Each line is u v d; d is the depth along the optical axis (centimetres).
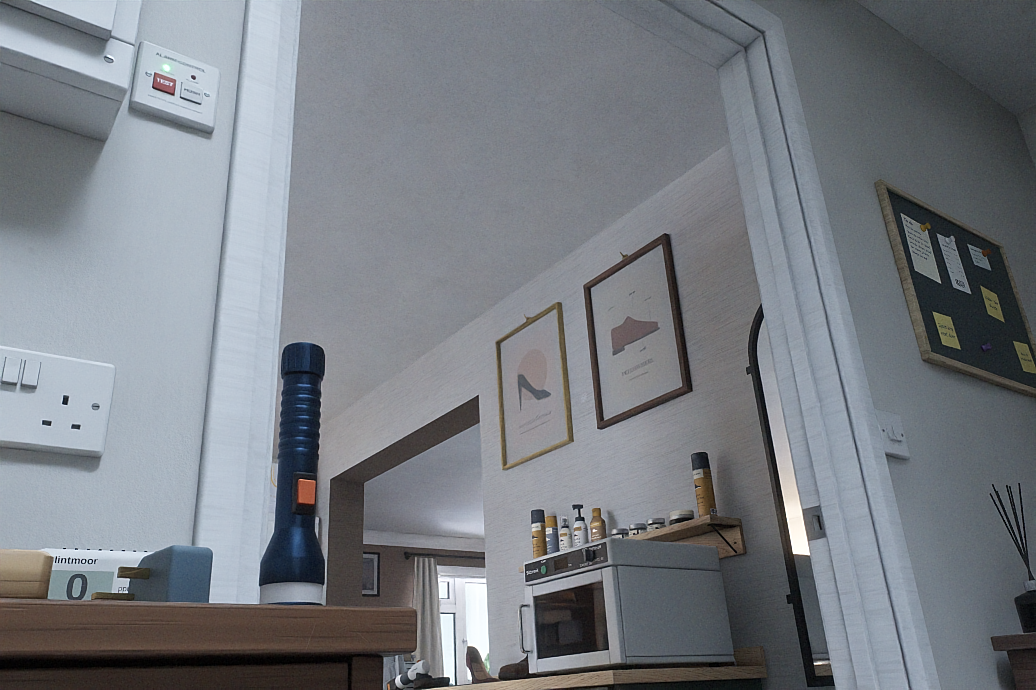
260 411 80.8
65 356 73.3
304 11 213.4
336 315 375.1
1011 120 263.5
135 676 35.3
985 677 140.9
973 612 146.0
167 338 79.2
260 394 81.4
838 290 154.9
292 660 42.4
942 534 149.3
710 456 254.4
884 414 150.6
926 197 200.5
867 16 221.0
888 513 138.0
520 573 321.1
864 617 134.5
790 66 177.4
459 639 855.5
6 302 72.0
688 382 265.9
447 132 261.0
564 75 240.2
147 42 88.5
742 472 243.2
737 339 254.5
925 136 214.5
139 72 86.6
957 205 210.4
